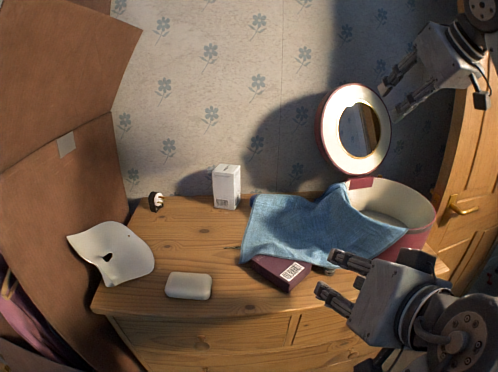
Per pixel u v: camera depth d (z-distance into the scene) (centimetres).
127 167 72.3
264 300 41.4
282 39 60.1
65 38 23.0
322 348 52.1
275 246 50.6
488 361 6.0
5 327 41.8
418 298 15.8
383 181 62.2
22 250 24.1
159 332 42.2
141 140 69.0
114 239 47.2
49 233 31.8
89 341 36.6
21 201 25.1
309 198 75.4
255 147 73.8
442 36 20.5
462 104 42.2
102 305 36.9
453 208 53.0
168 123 67.8
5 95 16.6
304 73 64.9
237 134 71.5
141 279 44.3
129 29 41.6
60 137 35.9
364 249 45.0
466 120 43.3
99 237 45.2
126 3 50.0
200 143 71.5
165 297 40.9
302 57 62.8
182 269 47.9
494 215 68.0
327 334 48.4
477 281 130.2
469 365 7.1
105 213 54.9
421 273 17.8
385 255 44.5
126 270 44.8
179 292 39.7
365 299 20.8
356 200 65.5
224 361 50.3
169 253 52.1
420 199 53.9
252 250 52.9
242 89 65.7
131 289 41.6
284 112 69.7
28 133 25.0
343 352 56.0
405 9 55.4
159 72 60.9
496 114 45.0
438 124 75.2
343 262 28.6
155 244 54.6
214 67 62.2
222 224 62.9
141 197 77.4
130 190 75.9
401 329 15.9
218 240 57.0
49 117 29.4
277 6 55.5
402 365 90.5
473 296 9.9
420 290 16.6
